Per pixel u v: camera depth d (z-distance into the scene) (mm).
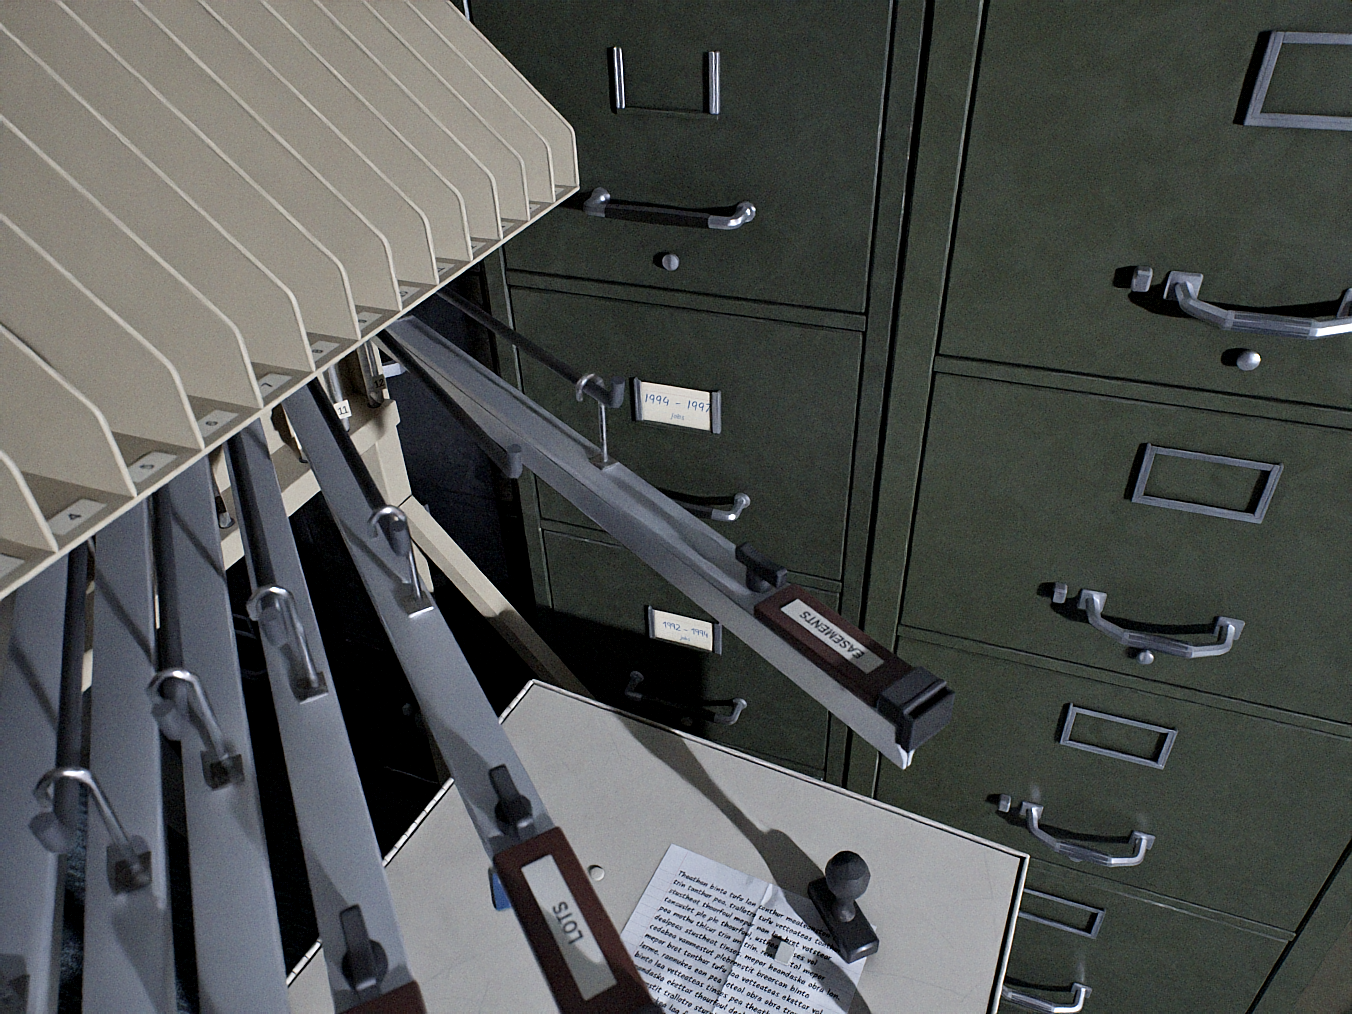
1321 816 930
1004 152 704
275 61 590
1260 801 946
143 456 438
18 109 473
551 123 719
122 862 377
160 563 438
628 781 824
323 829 388
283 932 1442
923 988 674
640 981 332
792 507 957
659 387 932
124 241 441
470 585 1073
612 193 838
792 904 727
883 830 778
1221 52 626
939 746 1061
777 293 835
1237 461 763
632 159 814
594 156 825
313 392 567
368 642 1419
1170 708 923
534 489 1071
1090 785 1014
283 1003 332
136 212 483
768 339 863
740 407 913
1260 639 849
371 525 459
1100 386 774
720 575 510
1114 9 633
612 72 780
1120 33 639
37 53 500
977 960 689
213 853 381
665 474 992
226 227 520
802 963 690
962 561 915
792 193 781
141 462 434
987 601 930
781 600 490
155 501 479
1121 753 970
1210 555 822
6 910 364
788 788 814
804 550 981
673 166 805
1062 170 697
